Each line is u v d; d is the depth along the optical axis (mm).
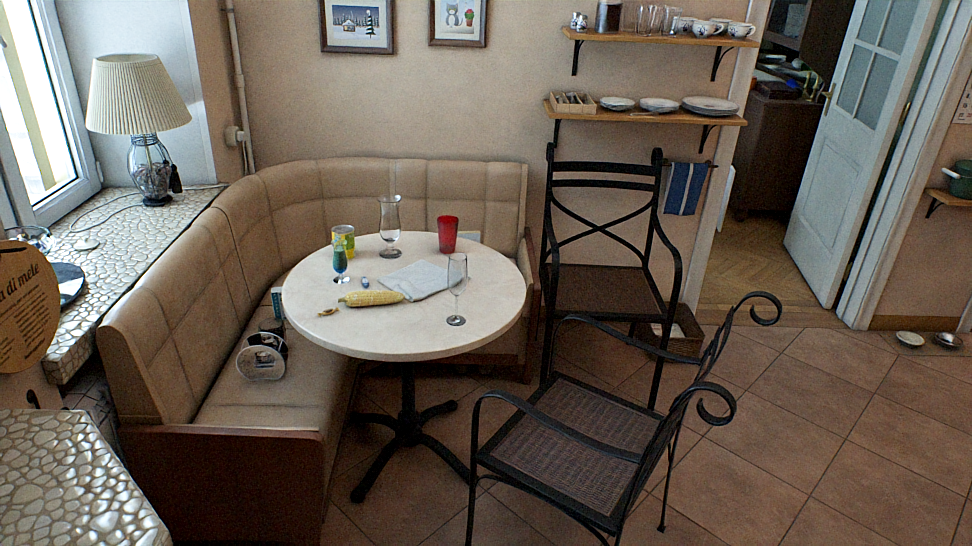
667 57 2636
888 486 2345
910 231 3048
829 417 2676
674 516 2178
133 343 1601
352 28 2548
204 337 1984
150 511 1033
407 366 2192
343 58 2610
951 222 3030
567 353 3000
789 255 4063
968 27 2601
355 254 2212
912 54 2839
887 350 3145
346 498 2183
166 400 1734
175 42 2206
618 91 2699
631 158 2843
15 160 1884
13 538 978
